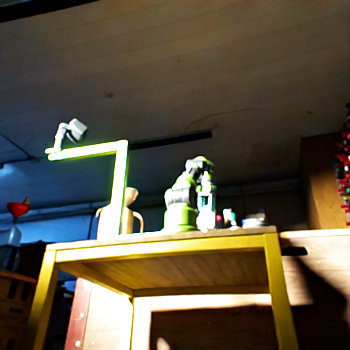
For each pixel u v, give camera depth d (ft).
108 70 8.145
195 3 6.687
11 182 13.245
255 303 4.050
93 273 3.226
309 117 9.656
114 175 12.695
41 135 10.508
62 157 4.243
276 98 8.959
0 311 5.835
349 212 8.321
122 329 4.343
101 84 8.548
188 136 10.152
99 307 4.562
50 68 8.158
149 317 4.314
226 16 6.918
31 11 6.673
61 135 4.434
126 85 8.557
